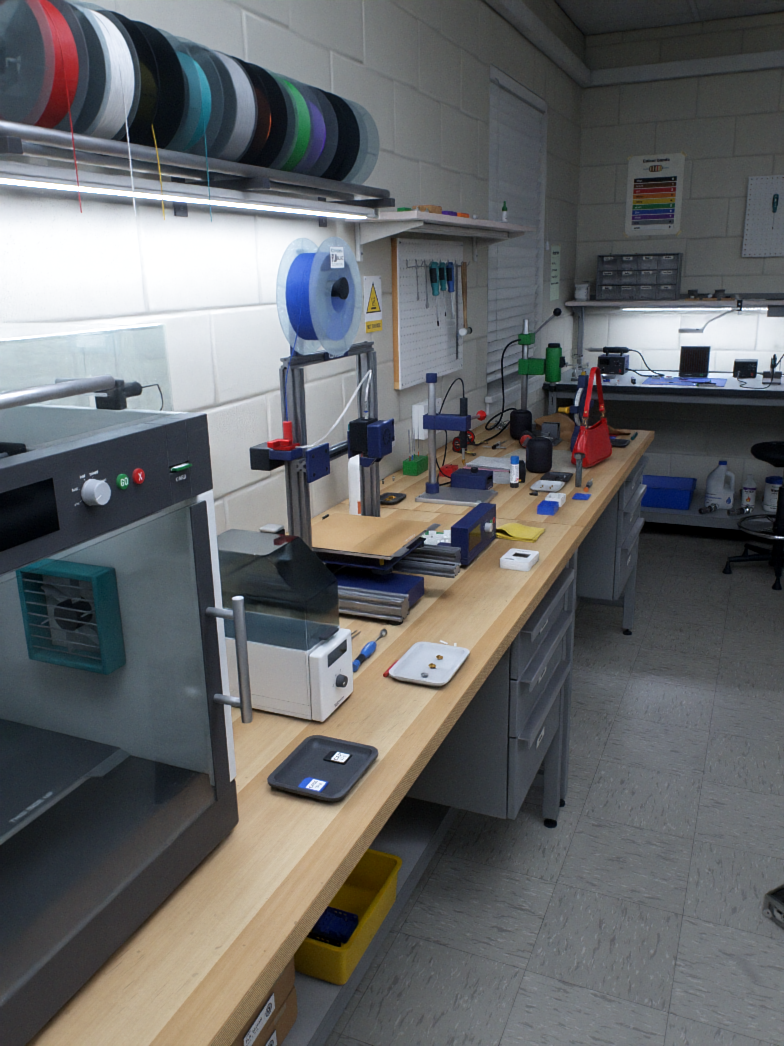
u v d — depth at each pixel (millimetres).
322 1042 1587
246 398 1973
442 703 1313
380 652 1493
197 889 928
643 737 2835
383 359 2647
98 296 1505
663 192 4760
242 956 836
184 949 846
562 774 2443
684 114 4619
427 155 2817
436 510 2360
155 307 1647
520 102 3798
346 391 2434
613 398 4472
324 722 1265
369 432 1665
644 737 2835
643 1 4100
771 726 2885
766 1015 1780
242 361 1938
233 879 942
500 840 2342
